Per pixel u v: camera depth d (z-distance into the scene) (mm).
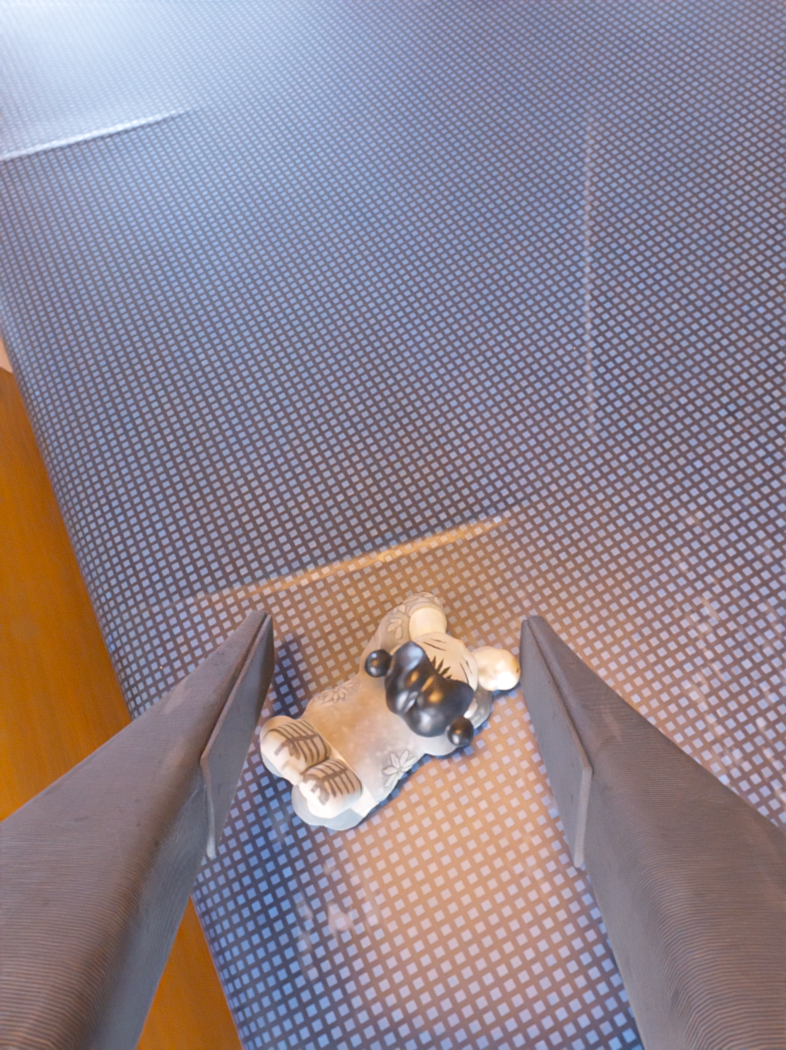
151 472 189
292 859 144
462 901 136
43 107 267
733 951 66
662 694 145
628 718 105
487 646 147
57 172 249
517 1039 125
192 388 199
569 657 125
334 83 242
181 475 187
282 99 245
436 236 206
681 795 88
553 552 161
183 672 164
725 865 76
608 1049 123
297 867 143
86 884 73
